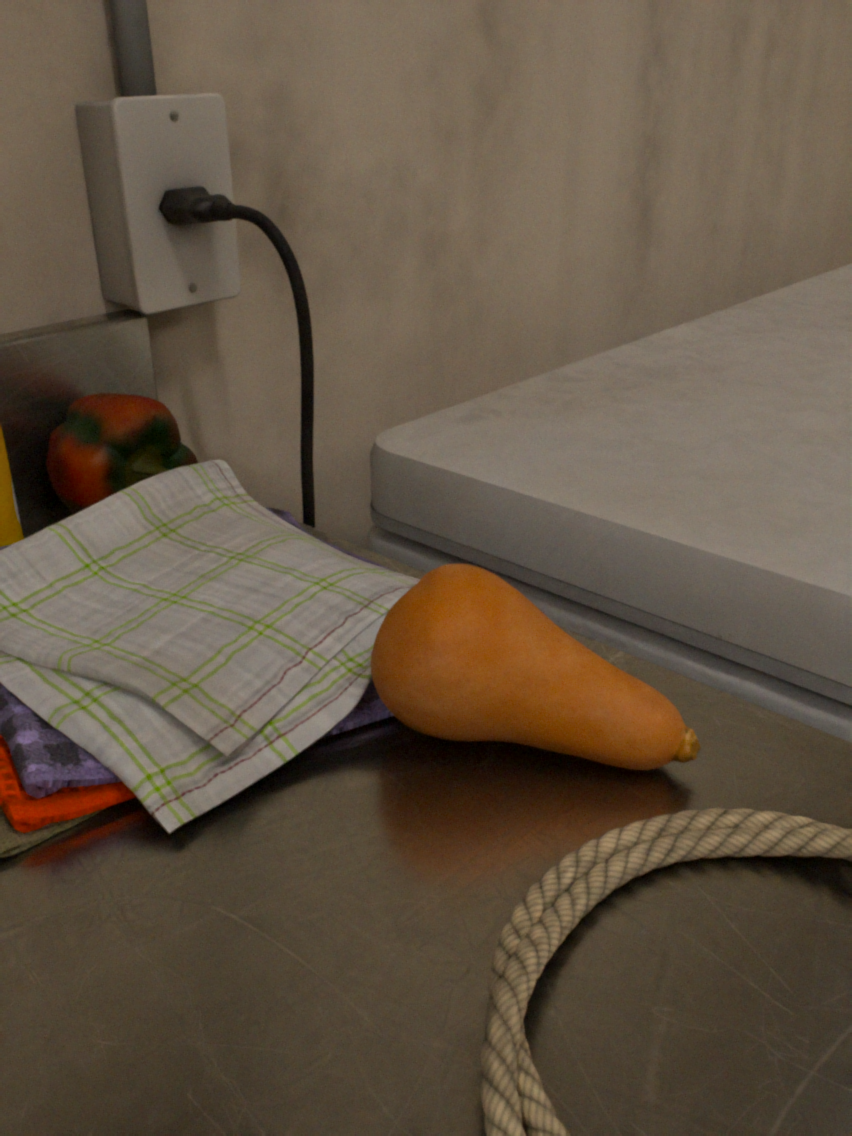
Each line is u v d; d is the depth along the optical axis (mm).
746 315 999
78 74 588
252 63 670
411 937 314
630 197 1034
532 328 976
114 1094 268
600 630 603
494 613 370
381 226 795
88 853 349
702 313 1213
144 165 586
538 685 367
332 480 837
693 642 561
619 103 975
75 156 601
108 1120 261
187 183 609
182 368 698
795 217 1322
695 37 1036
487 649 364
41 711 377
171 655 400
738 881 334
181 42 629
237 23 653
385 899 328
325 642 419
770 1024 285
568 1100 265
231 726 377
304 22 690
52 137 588
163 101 583
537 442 684
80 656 390
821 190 1355
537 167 913
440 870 340
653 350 888
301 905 326
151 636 411
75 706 377
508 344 956
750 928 316
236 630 417
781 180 1263
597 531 582
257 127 687
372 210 784
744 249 1244
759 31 1124
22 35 560
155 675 386
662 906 324
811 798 370
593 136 960
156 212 600
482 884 334
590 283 1026
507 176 887
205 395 719
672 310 1160
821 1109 262
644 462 649
